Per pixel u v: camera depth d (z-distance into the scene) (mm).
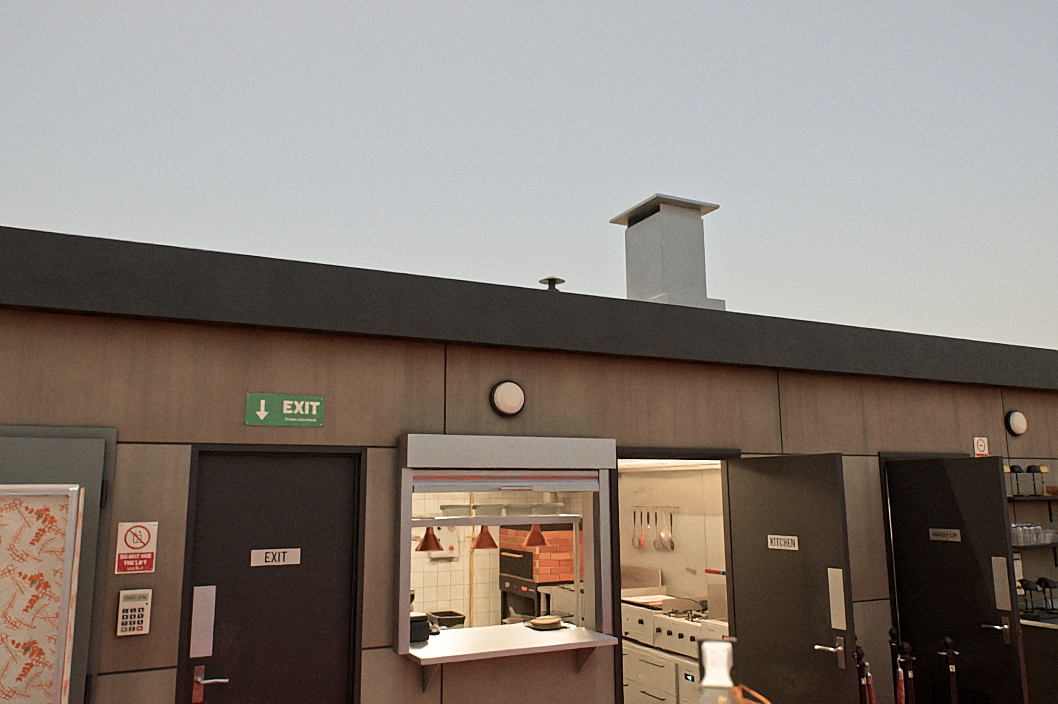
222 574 3618
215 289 3539
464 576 8529
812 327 5151
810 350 5111
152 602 3408
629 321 4514
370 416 3958
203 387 3633
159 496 3483
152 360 3556
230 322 3550
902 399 5707
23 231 3241
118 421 3458
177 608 3447
